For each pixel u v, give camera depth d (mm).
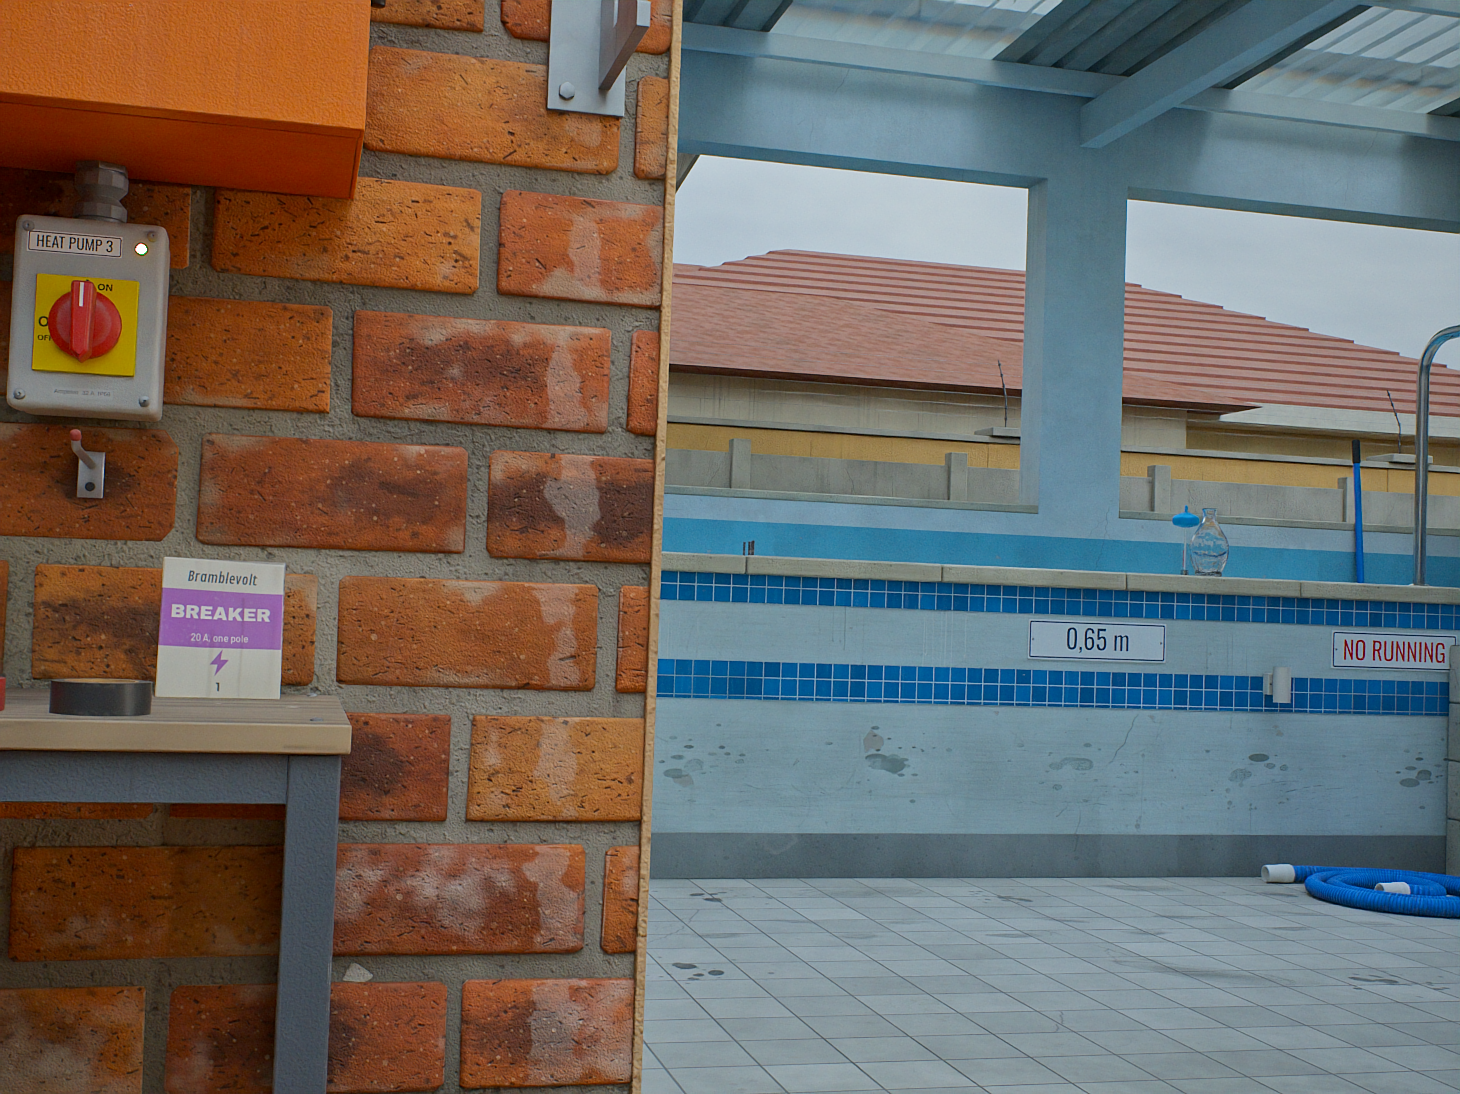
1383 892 4349
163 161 1211
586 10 1351
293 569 1293
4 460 1241
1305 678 4894
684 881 4382
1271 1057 2784
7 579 1241
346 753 994
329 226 1303
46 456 1248
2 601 1238
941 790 4612
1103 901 4308
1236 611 4846
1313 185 8152
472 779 1316
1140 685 4765
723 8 7071
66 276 1179
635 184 1368
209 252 1285
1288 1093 2569
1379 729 4952
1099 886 4555
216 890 1268
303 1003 989
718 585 4474
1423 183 8303
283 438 1291
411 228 1318
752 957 3442
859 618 4570
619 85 1356
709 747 4457
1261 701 4856
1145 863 4748
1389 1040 2931
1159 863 4759
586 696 1345
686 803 4437
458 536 1320
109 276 1189
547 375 1341
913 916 3988
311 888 992
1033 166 7795
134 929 1252
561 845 1334
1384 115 8059
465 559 1325
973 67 7548
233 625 1198
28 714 979
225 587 1197
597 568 1350
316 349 1298
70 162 1223
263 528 1284
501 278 1334
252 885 1274
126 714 995
